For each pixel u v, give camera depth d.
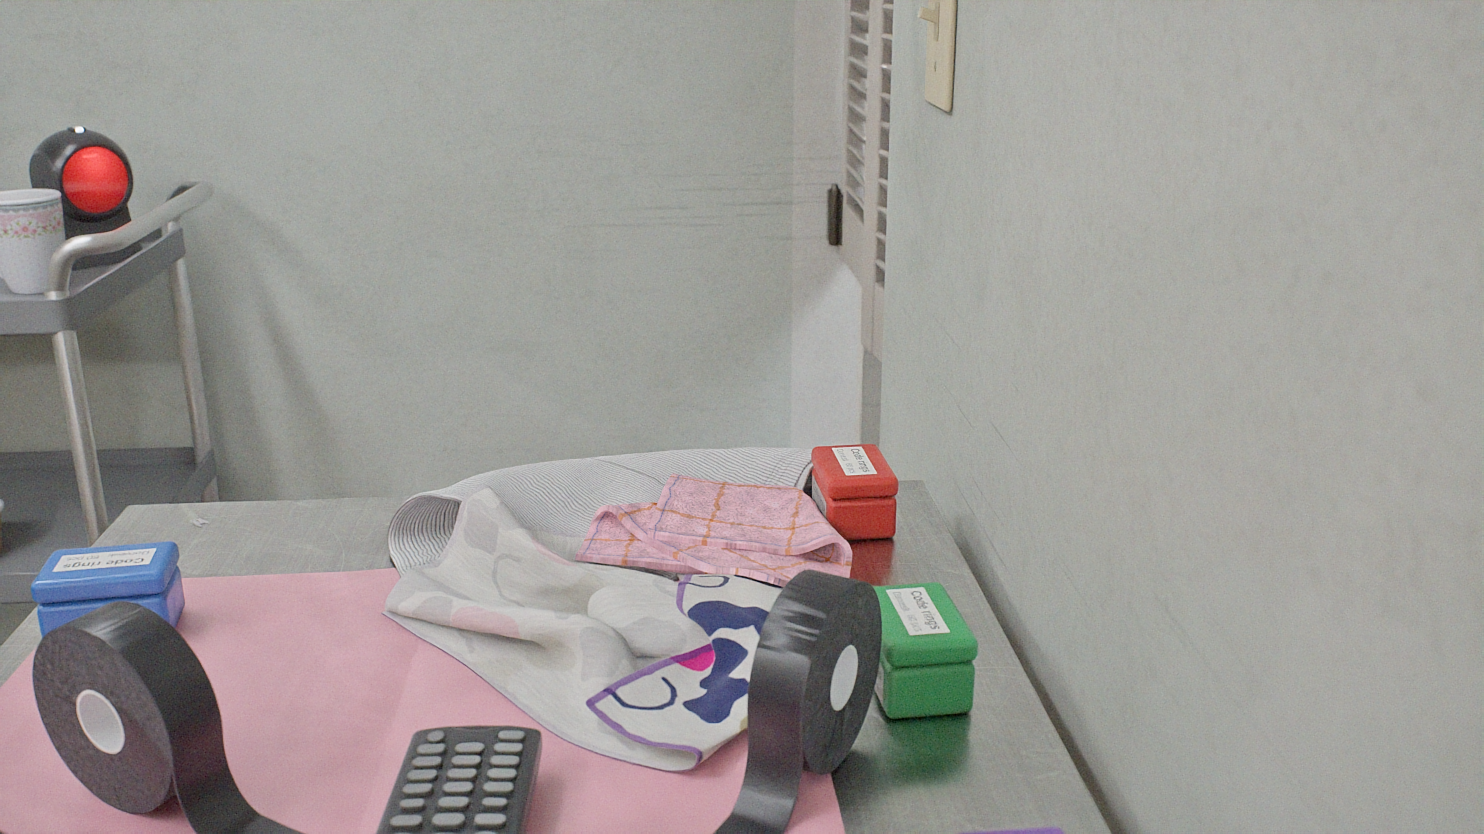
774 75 1.906
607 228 1.959
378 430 2.034
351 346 1.988
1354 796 0.404
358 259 1.947
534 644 0.686
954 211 0.903
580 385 2.034
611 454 2.074
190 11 1.821
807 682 0.539
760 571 0.723
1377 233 0.383
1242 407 0.473
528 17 1.856
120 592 0.677
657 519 0.782
